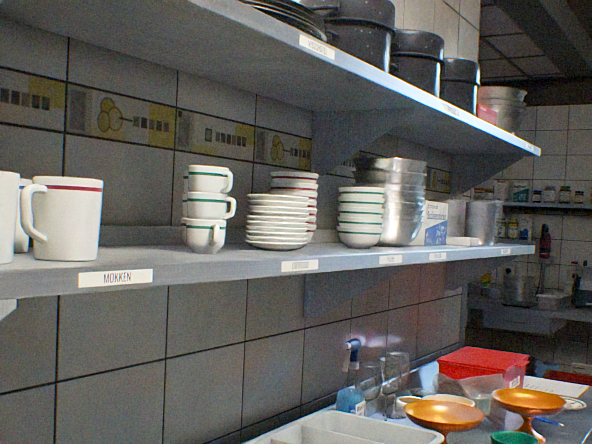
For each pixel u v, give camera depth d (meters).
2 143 0.960
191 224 1.020
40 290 0.678
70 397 1.090
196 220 1.015
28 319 1.015
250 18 0.943
